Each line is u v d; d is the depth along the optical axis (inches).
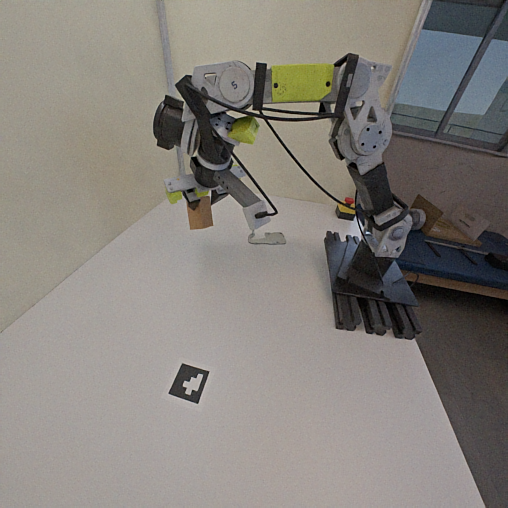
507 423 31.28
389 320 13.31
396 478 7.68
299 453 8.55
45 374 10.31
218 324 14.40
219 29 20.50
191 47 22.18
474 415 32.70
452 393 36.14
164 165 29.24
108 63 16.04
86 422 8.80
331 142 10.54
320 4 17.42
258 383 11.25
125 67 17.92
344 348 13.18
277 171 31.57
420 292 60.65
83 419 8.88
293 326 14.57
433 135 54.26
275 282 18.11
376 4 16.45
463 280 41.02
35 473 7.05
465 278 40.47
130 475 7.47
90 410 9.24
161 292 16.37
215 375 11.48
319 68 7.44
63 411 9.02
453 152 50.93
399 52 18.48
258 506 7.02
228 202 31.27
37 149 12.50
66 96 13.47
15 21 9.47
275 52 21.13
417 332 12.82
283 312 15.55
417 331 12.74
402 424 9.43
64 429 8.43
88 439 8.27
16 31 9.65
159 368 11.49
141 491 7.11
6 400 8.99
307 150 28.35
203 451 8.45
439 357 42.72
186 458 8.18
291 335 13.96
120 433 8.65
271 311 15.58
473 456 27.78
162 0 19.16
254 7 18.61
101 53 15.13
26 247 13.06
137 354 12.03
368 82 7.48
